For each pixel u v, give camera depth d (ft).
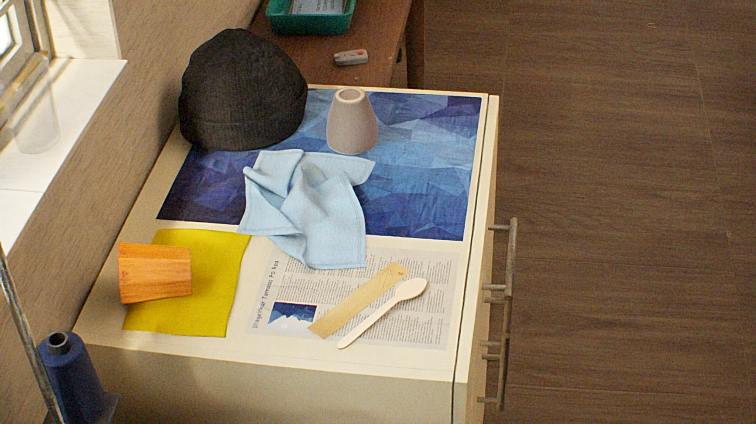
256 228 4.648
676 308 8.123
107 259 4.528
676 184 9.407
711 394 7.377
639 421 7.224
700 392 7.401
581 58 11.230
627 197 9.279
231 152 5.139
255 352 4.064
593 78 10.897
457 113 5.347
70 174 4.164
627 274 8.470
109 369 4.196
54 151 4.053
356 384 4.002
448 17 12.034
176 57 5.386
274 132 5.102
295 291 4.337
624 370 7.628
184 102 5.112
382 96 5.496
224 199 4.841
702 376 7.526
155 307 4.275
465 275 4.384
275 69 5.034
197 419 4.306
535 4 12.252
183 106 5.157
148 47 4.961
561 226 8.991
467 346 4.065
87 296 4.408
